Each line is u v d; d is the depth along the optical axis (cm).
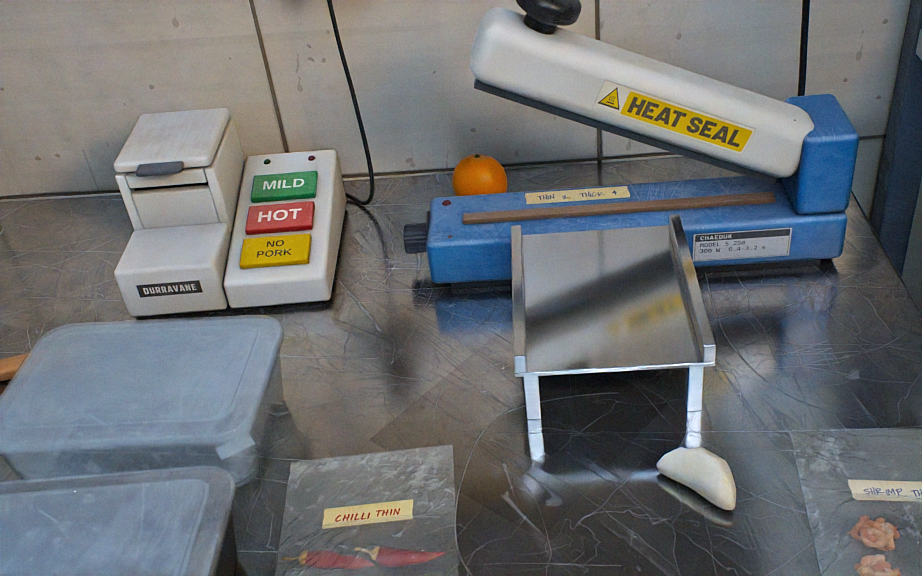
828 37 91.7
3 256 93.8
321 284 82.0
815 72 93.7
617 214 81.6
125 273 81.0
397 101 95.8
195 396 75.5
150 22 91.7
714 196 81.8
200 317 83.5
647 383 72.2
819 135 75.2
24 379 79.0
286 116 96.9
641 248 76.8
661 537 61.1
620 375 73.1
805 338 74.7
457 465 67.3
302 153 92.2
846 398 69.3
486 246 80.6
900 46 92.2
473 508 64.2
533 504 64.0
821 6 90.1
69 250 93.7
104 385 77.5
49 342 82.5
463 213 83.9
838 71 93.6
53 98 96.3
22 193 102.5
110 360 79.9
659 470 64.6
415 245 83.9
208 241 83.4
